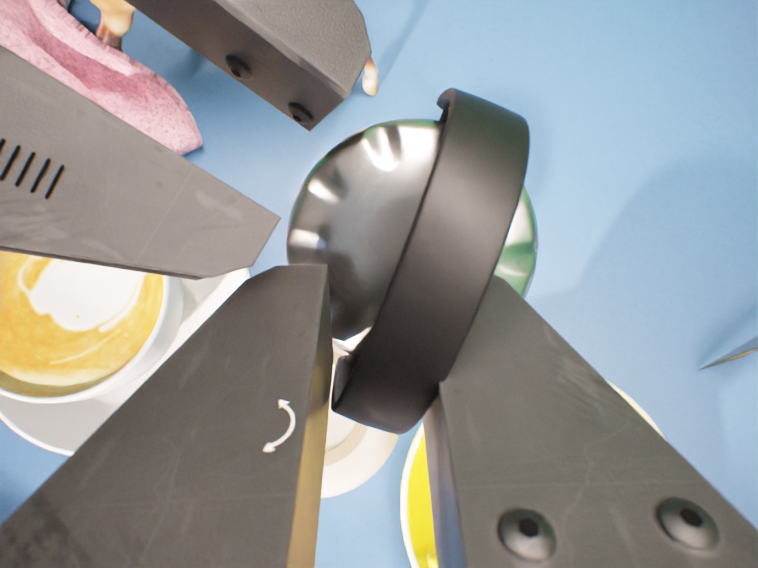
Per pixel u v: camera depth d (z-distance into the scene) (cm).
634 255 32.2
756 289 31.9
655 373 30.6
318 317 8.7
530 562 5.4
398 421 8.2
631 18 35.9
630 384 30.4
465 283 7.1
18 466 28.7
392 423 8.3
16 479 28.6
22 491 28.4
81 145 7.9
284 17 9.2
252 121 33.6
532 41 35.4
